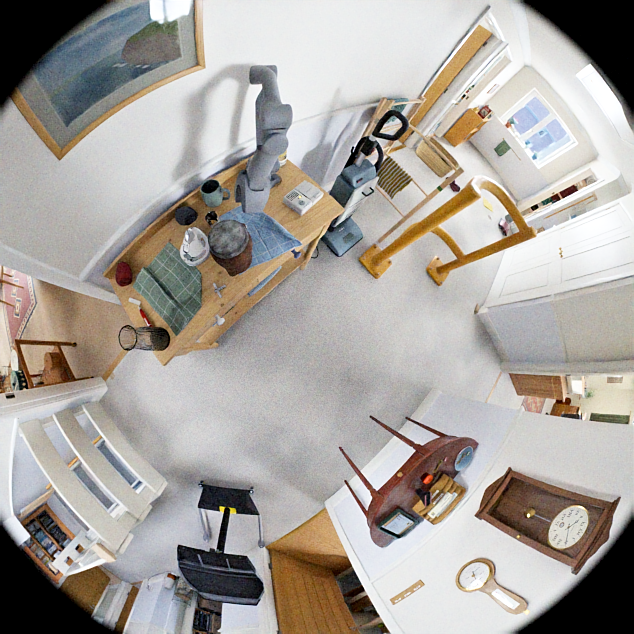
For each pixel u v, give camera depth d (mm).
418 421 1516
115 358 1186
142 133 304
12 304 734
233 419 1348
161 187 529
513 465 607
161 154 418
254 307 1478
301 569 1060
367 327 1636
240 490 1187
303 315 1544
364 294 1664
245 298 1239
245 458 1320
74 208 283
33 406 361
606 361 623
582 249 869
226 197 692
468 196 706
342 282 1638
